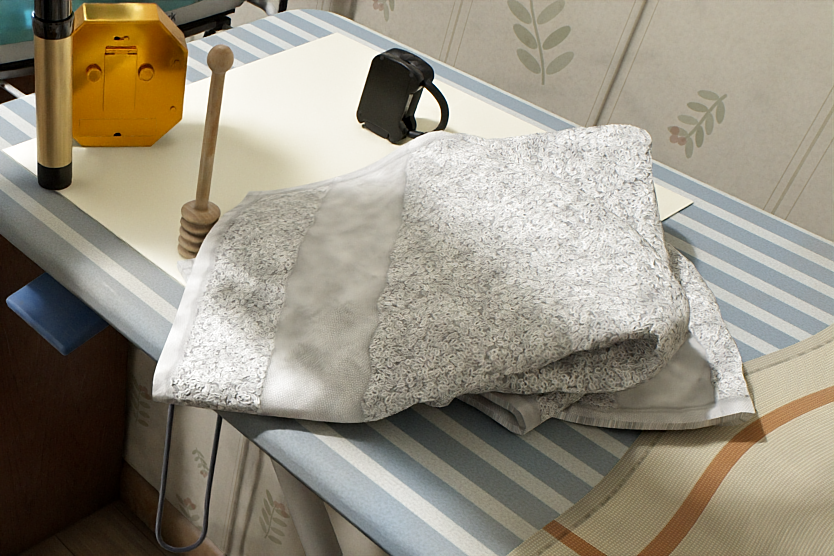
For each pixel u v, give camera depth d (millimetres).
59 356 1273
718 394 444
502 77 766
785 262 542
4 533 1433
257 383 440
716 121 658
